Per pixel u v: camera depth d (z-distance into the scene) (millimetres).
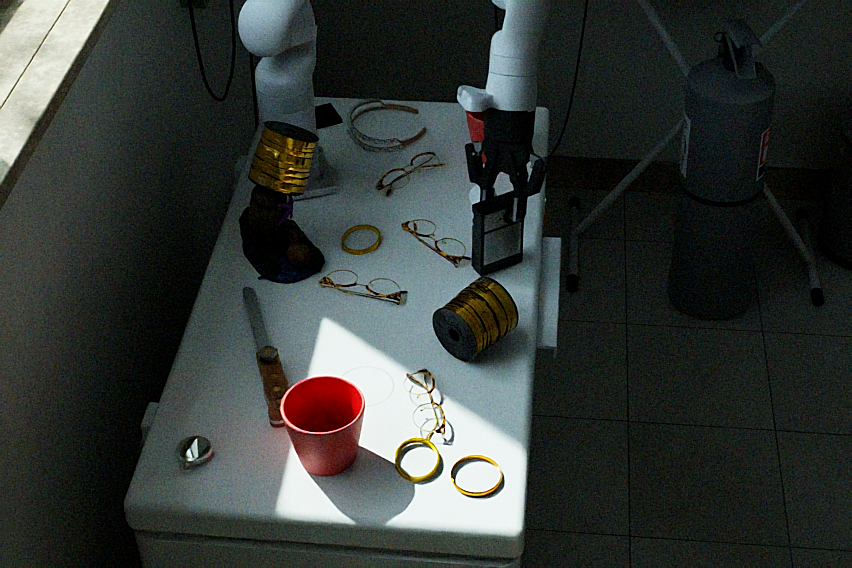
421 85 3523
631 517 2779
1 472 1726
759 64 2938
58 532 1949
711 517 2774
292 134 2006
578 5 3322
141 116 2236
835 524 2751
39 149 1795
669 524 2763
